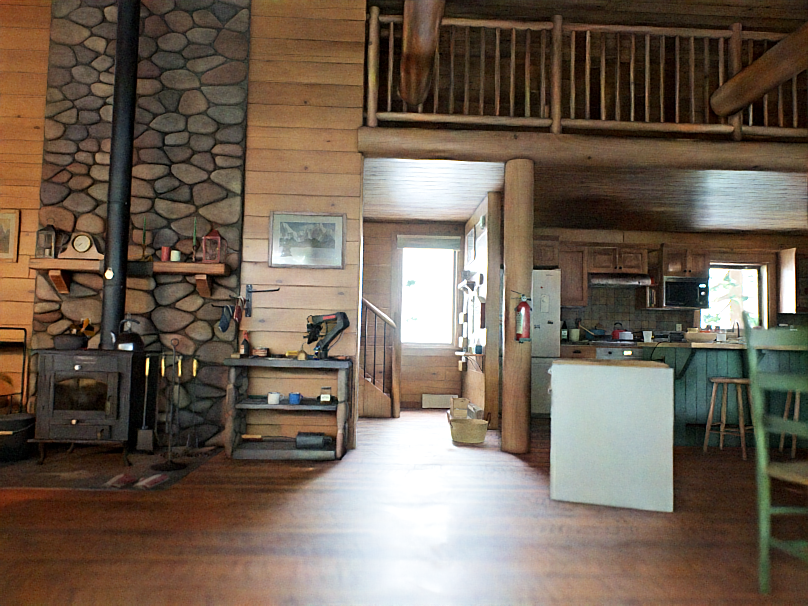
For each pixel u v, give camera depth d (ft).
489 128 24.772
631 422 10.080
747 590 6.714
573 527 8.874
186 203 14.831
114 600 6.078
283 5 15.322
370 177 17.725
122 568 6.911
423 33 11.885
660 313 24.581
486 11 22.714
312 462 13.073
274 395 13.533
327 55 15.290
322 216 15.003
